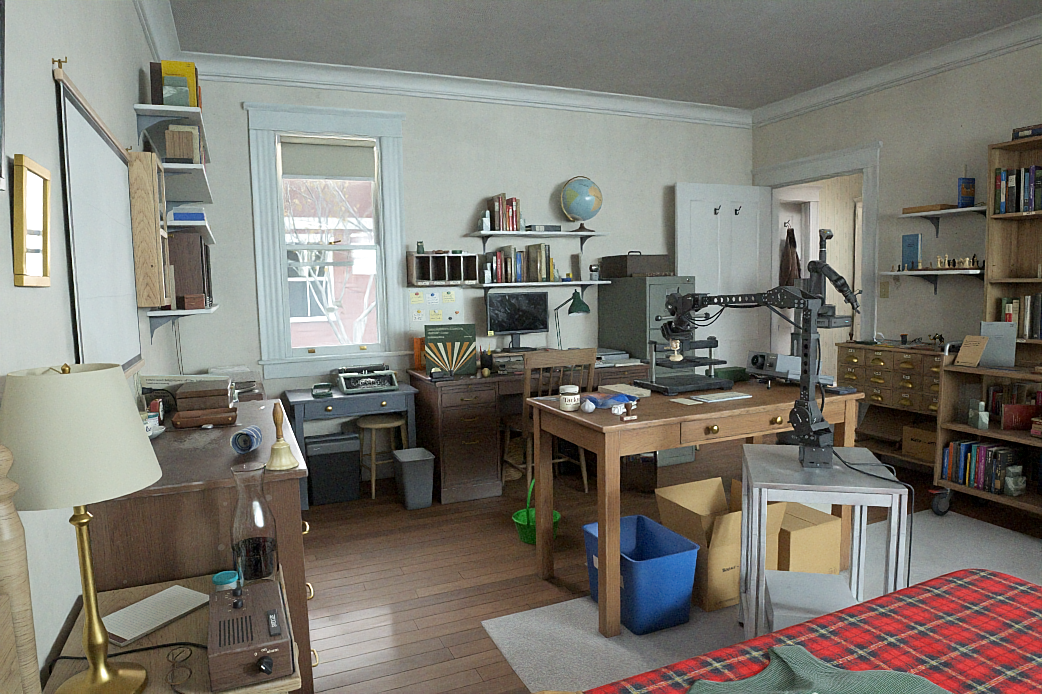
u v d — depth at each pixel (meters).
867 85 4.392
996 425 3.329
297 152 4.069
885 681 1.080
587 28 3.525
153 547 1.469
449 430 3.853
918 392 3.767
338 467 3.912
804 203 6.484
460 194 4.501
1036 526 3.224
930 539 3.116
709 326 5.185
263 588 1.228
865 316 4.554
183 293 2.921
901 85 4.192
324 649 2.320
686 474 4.347
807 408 2.052
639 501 3.838
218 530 1.522
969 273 3.512
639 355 4.503
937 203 4.030
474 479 3.939
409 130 4.326
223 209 3.917
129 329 2.177
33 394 0.882
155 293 2.447
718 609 2.530
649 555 2.699
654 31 3.582
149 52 3.262
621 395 2.622
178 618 1.245
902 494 1.799
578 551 3.143
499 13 3.299
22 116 1.191
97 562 1.424
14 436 0.875
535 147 4.693
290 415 4.110
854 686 1.056
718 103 5.093
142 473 0.964
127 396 0.979
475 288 4.600
